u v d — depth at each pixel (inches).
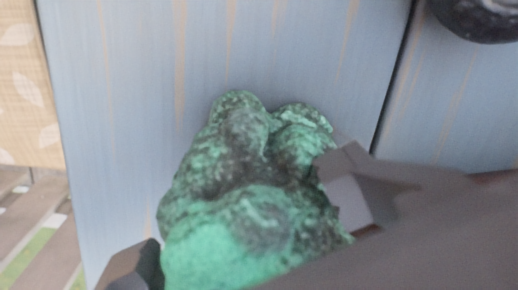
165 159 5.79
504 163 5.91
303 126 4.51
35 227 29.16
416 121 5.52
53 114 15.09
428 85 5.25
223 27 4.82
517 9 3.71
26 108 14.46
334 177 3.24
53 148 15.82
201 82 5.18
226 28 4.82
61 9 4.68
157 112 5.40
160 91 5.24
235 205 3.22
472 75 5.18
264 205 3.22
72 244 27.86
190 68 5.08
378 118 5.72
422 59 5.06
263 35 4.87
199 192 3.79
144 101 5.31
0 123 14.72
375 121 5.53
